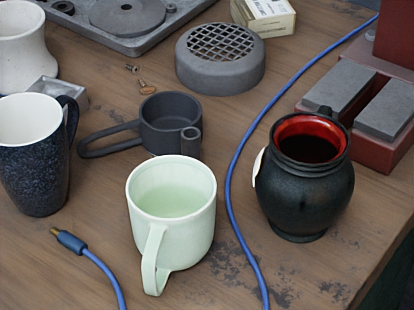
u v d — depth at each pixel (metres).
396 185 0.764
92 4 1.042
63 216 0.734
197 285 0.667
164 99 0.823
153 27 0.981
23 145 0.639
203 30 0.915
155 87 0.891
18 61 0.848
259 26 0.958
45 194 0.696
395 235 0.712
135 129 0.836
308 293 0.660
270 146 0.657
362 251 0.696
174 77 0.912
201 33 0.909
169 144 0.779
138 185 0.662
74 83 0.904
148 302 0.654
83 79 0.910
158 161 0.664
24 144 0.639
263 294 0.653
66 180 0.715
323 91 0.799
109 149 0.792
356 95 0.798
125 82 0.905
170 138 0.773
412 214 0.737
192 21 1.011
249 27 0.955
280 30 0.973
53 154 0.667
